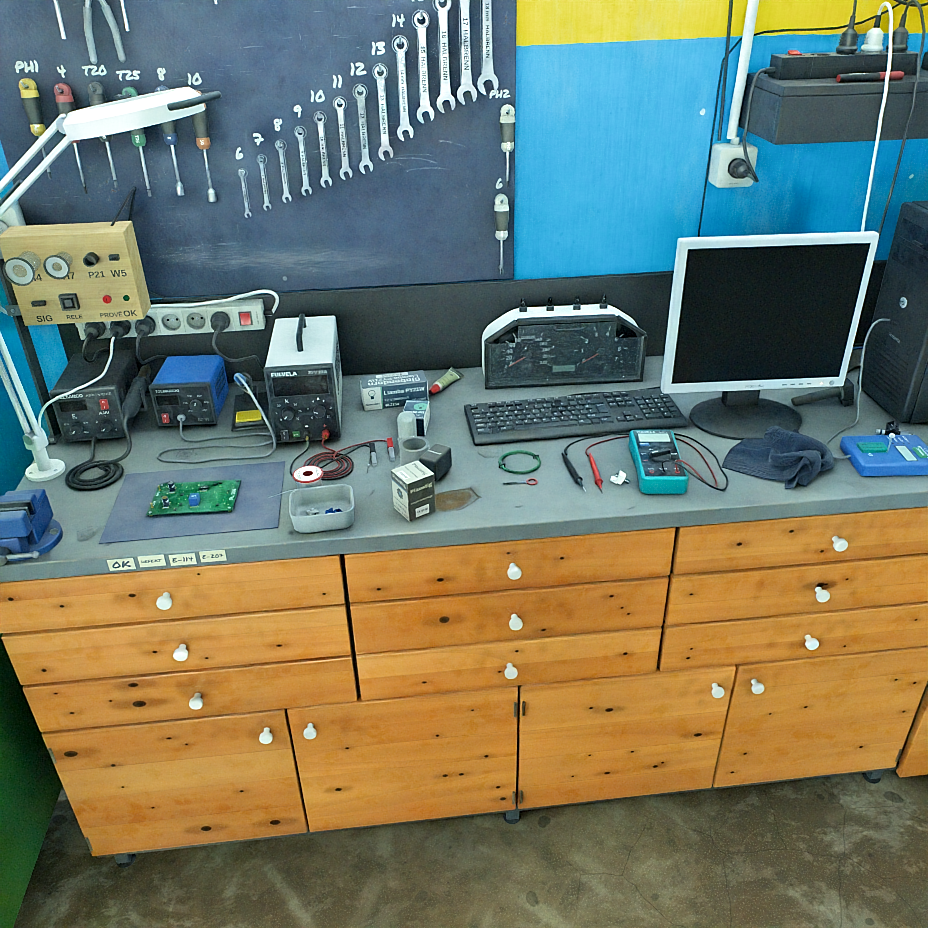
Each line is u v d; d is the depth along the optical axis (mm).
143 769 1686
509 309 1932
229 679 1586
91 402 1678
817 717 1841
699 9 1670
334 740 1705
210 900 1849
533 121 1744
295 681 1608
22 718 1765
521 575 1535
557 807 2034
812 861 1906
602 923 1794
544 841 1958
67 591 1438
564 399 1814
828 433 1715
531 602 1572
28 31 1544
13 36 1546
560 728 1764
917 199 1929
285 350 1689
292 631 1542
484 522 1473
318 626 1543
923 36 1594
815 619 1681
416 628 1573
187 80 1616
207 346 1895
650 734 1807
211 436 1741
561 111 1740
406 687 1650
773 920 1794
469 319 1933
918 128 1652
